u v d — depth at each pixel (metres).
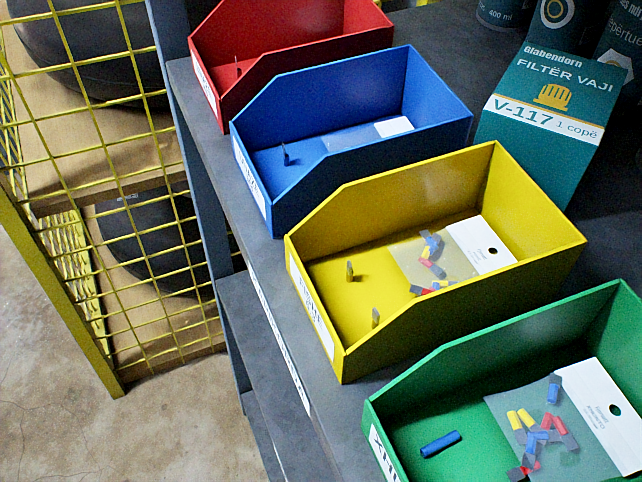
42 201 0.934
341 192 0.405
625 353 0.371
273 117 0.509
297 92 0.499
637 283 0.447
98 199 0.960
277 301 0.432
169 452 1.306
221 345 1.449
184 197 1.470
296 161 0.521
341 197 0.409
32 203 0.931
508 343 0.359
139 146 1.018
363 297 0.431
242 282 0.927
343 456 0.362
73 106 1.082
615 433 0.363
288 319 0.422
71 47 0.960
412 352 0.397
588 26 0.567
